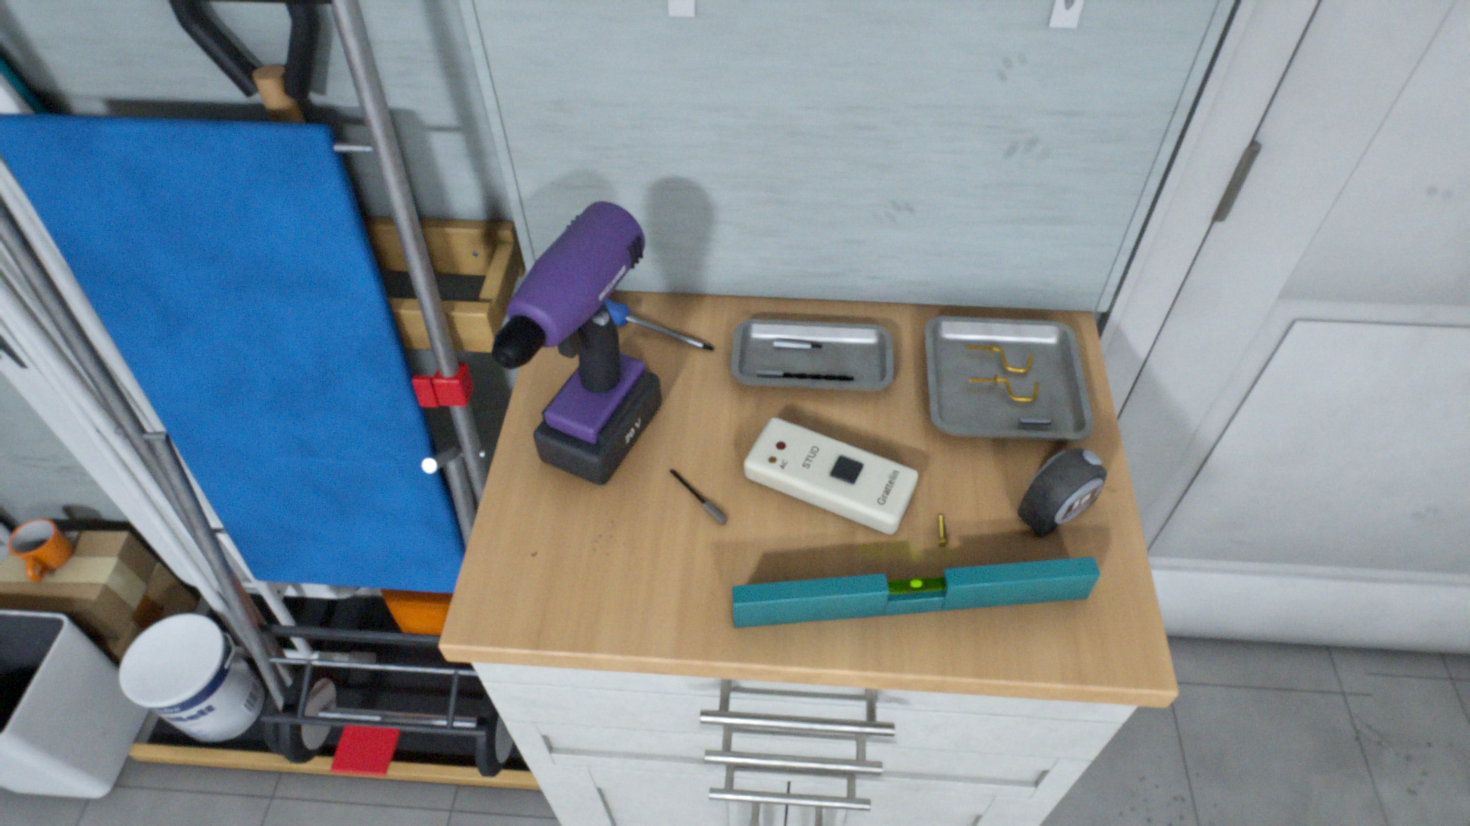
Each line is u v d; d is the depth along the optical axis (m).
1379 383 1.178
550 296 0.716
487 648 0.777
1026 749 0.928
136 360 1.033
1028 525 0.845
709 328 1.001
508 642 0.779
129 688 1.483
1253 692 1.673
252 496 1.181
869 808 0.973
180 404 1.076
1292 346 1.139
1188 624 1.692
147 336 1.007
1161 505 1.425
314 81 0.946
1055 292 0.992
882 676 0.760
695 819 1.227
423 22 0.888
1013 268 0.970
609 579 0.815
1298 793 1.564
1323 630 1.674
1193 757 1.602
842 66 0.808
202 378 1.045
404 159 1.014
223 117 0.988
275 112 0.931
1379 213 0.978
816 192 0.913
